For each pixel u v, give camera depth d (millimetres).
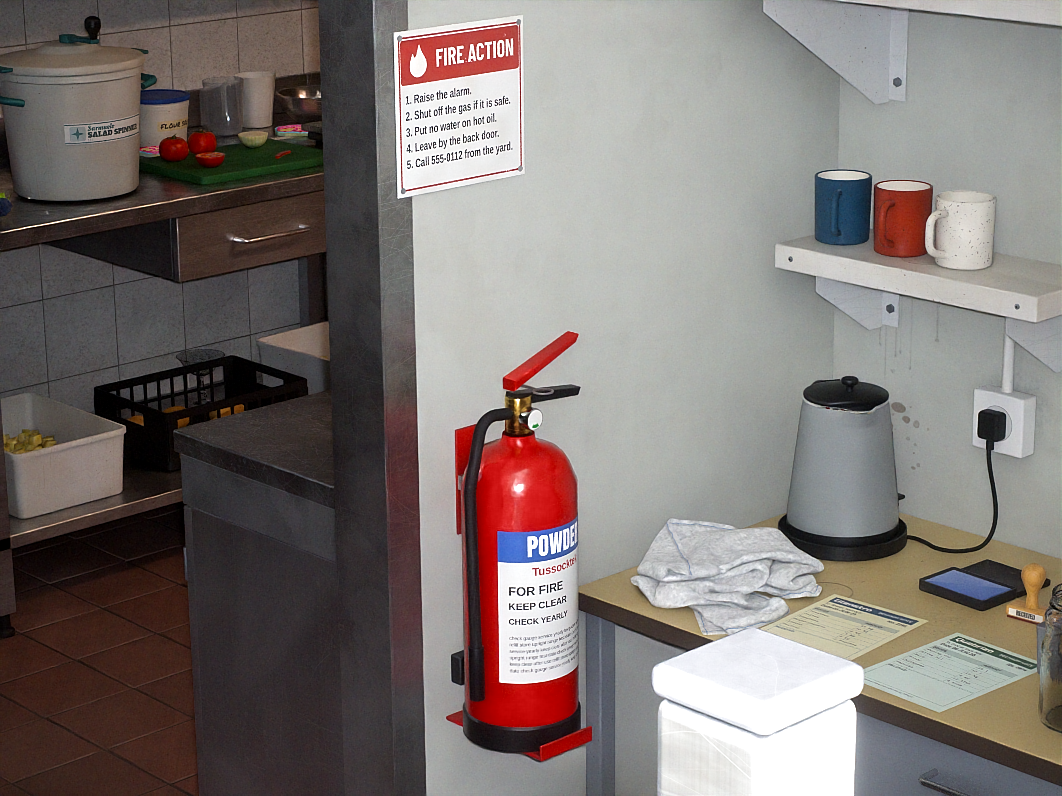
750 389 3483
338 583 3141
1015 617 3150
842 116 3495
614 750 3340
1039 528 3388
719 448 3461
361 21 2882
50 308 5833
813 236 3449
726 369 3437
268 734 3463
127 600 5332
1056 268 3251
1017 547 3408
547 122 3098
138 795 4398
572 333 3061
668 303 3325
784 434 3557
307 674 3363
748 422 3494
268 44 6127
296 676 3383
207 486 3448
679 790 405
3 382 5782
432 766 3185
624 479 3334
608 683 3303
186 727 4676
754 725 388
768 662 403
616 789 3453
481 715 3081
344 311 3018
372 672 3127
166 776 4467
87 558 5582
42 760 4539
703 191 3329
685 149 3288
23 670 4954
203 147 5517
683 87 3261
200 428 3479
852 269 3315
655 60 3213
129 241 5332
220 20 6011
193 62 5979
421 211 2980
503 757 3277
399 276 2974
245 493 3383
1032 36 3232
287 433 3452
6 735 4647
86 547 5653
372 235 2948
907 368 3502
